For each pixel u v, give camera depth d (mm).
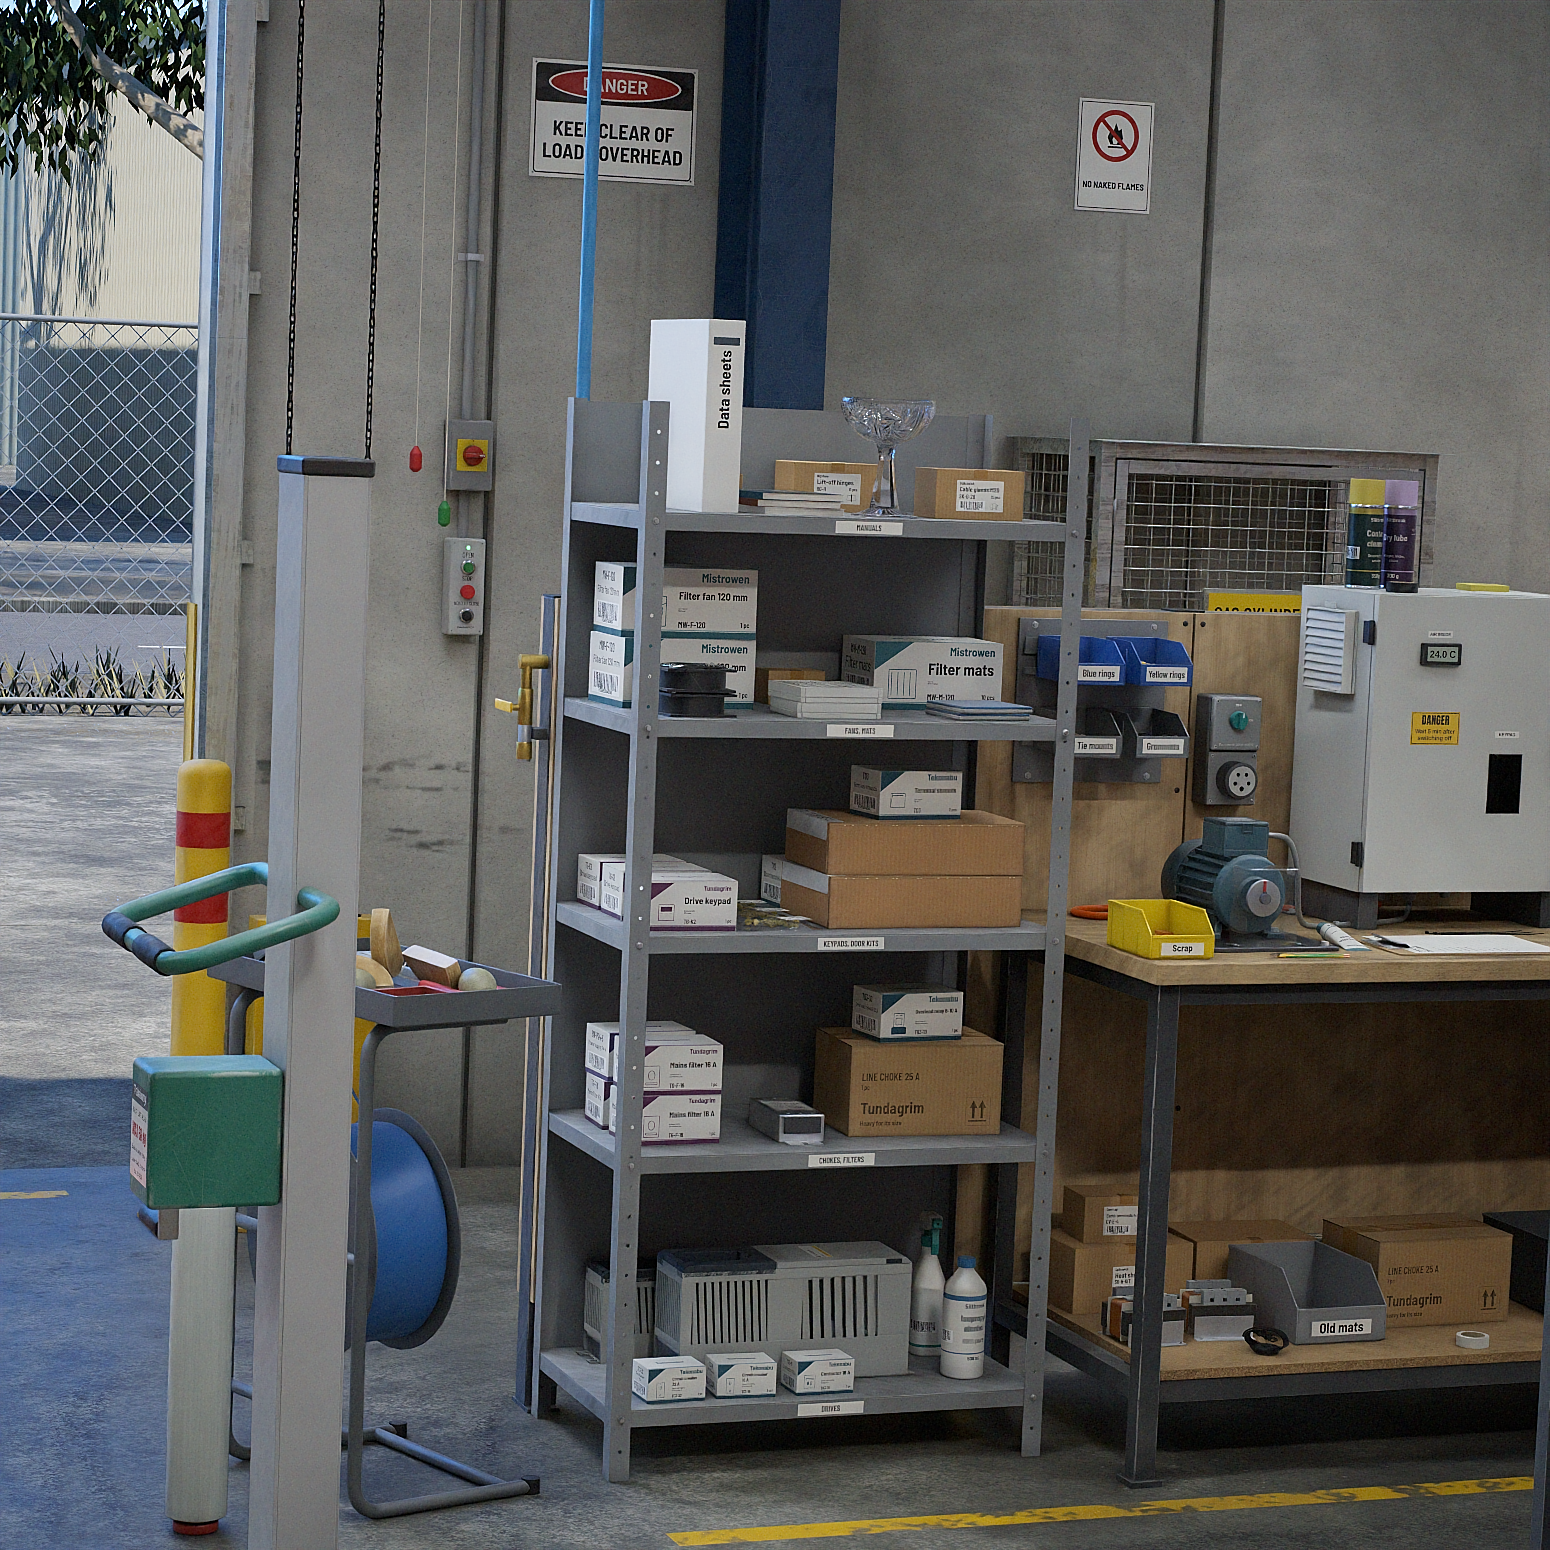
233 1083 4473
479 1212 8666
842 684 6706
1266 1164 7439
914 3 9239
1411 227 9760
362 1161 6186
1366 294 9736
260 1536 4595
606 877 6723
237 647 8747
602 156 9008
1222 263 9589
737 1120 6880
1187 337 9576
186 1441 6121
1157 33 9465
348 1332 6302
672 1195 7016
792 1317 6779
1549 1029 7628
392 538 8929
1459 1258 7072
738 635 6691
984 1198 7239
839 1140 6732
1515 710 7135
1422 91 9732
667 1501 6450
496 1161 9171
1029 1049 7240
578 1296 6973
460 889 9072
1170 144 9507
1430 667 7064
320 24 8750
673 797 6939
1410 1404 7299
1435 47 9732
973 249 9355
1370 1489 6699
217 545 8707
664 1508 6408
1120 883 7270
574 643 6843
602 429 6823
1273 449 9129
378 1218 6265
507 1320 7665
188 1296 6100
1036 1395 6816
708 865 6975
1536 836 7178
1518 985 6820
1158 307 9541
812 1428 6949
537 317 8995
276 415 8806
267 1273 4569
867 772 6759
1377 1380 6804
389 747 8978
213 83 8742
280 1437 4531
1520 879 7175
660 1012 6972
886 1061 6771
